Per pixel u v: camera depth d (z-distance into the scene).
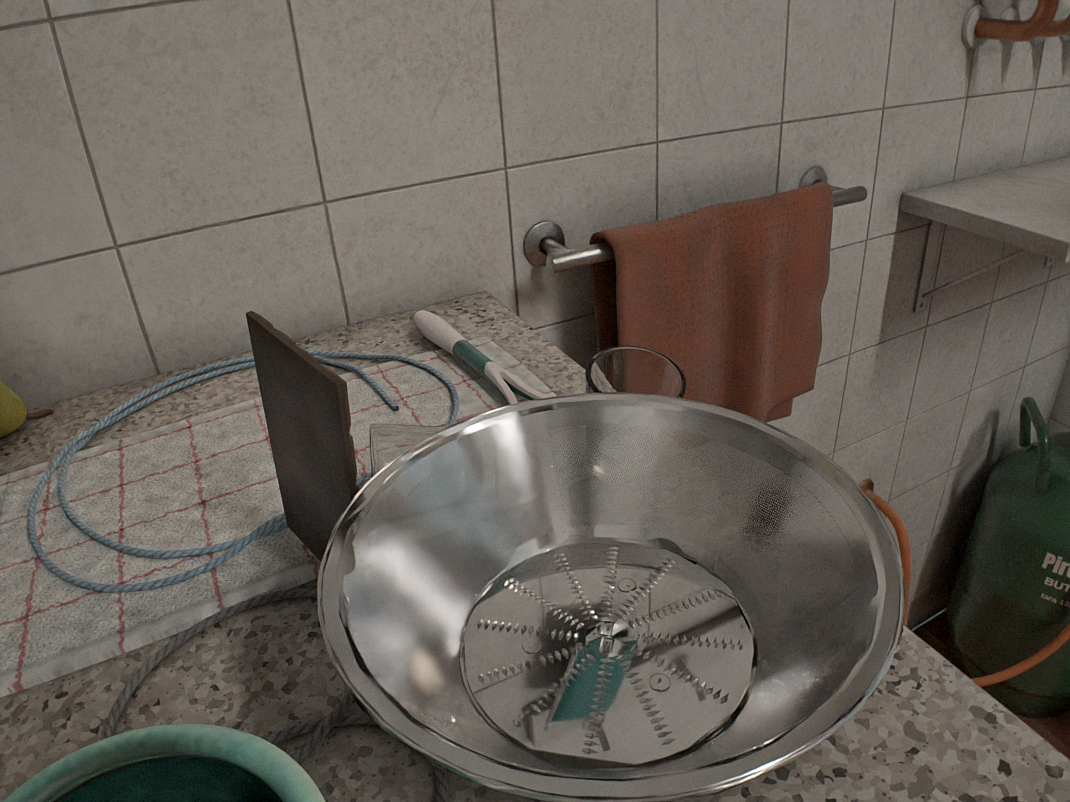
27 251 0.467
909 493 1.141
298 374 0.279
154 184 0.488
